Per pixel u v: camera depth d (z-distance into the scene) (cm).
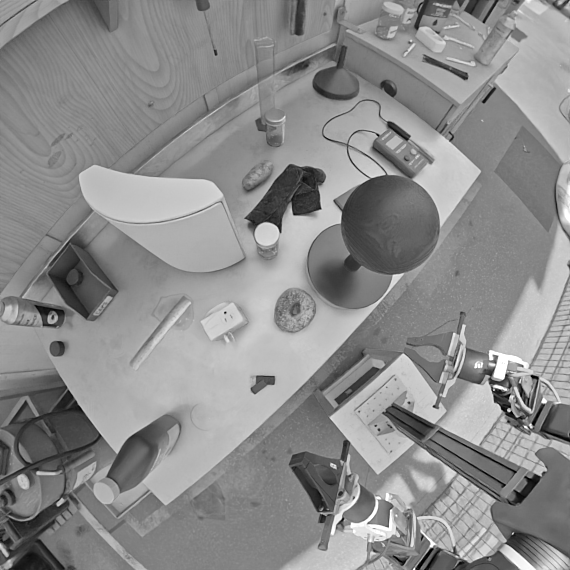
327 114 68.9
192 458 52.2
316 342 57.2
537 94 185.8
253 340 57.3
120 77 38.7
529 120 175.5
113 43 32.0
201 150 66.3
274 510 120.0
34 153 36.1
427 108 69.9
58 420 88.9
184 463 51.9
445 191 64.6
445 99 62.3
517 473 28.6
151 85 45.5
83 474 85.1
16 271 49.6
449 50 65.3
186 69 48.2
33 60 24.5
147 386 55.1
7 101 25.8
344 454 36.4
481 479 33.5
